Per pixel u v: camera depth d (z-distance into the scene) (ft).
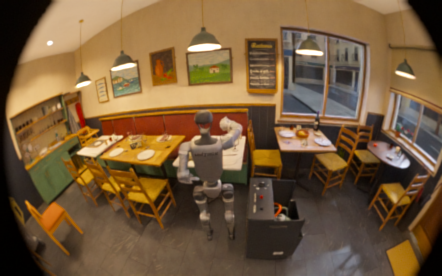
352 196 5.669
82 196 6.089
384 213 4.193
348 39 4.998
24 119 3.325
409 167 3.677
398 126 4.564
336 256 3.455
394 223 3.504
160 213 5.794
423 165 2.779
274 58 5.950
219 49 6.078
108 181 4.481
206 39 3.612
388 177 5.178
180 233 4.972
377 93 5.489
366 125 6.356
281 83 6.747
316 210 5.449
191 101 7.443
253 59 6.118
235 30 5.656
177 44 6.217
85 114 8.958
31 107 3.710
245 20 5.377
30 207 1.760
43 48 2.987
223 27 5.650
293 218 4.240
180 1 5.141
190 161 4.859
